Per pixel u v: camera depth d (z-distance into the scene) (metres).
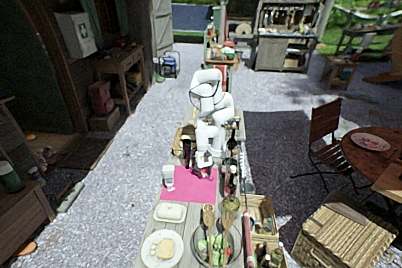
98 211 2.159
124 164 2.709
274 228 1.921
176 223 1.210
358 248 1.529
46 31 2.510
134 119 3.564
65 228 2.019
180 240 1.111
